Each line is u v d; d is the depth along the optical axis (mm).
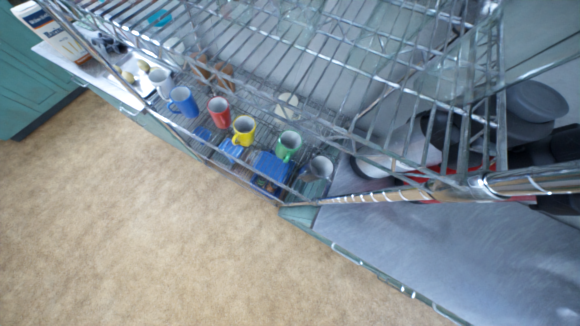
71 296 1093
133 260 1179
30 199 1314
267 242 1248
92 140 1523
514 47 284
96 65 693
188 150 1078
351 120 572
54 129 1554
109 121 1605
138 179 1399
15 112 1356
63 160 1443
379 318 1097
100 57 391
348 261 1216
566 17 238
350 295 1139
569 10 233
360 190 526
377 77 182
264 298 1119
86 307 1074
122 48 738
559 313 421
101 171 1416
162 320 1061
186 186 1389
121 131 1567
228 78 176
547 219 509
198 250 1215
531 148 279
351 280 1172
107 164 1441
